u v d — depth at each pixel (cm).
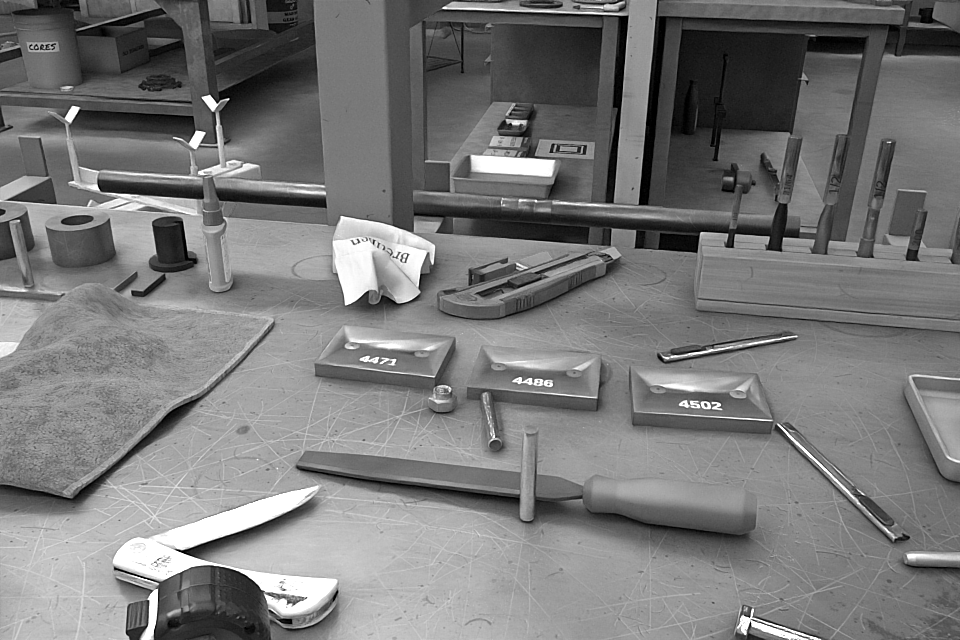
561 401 69.6
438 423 67.8
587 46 452.8
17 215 95.2
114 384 67.7
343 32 96.9
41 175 158.5
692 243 346.0
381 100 99.4
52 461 60.1
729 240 84.9
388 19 96.3
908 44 744.4
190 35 434.5
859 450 65.1
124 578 52.3
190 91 447.0
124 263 94.3
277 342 79.0
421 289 89.2
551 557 54.8
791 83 414.1
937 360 77.2
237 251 97.4
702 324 82.9
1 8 836.5
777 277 82.6
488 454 64.3
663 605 51.3
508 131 409.6
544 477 59.5
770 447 65.4
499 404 70.3
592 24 292.6
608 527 57.3
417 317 83.6
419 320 83.1
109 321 75.0
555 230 357.0
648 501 56.1
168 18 609.3
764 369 75.6
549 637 49.1
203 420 67.9
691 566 54.2
